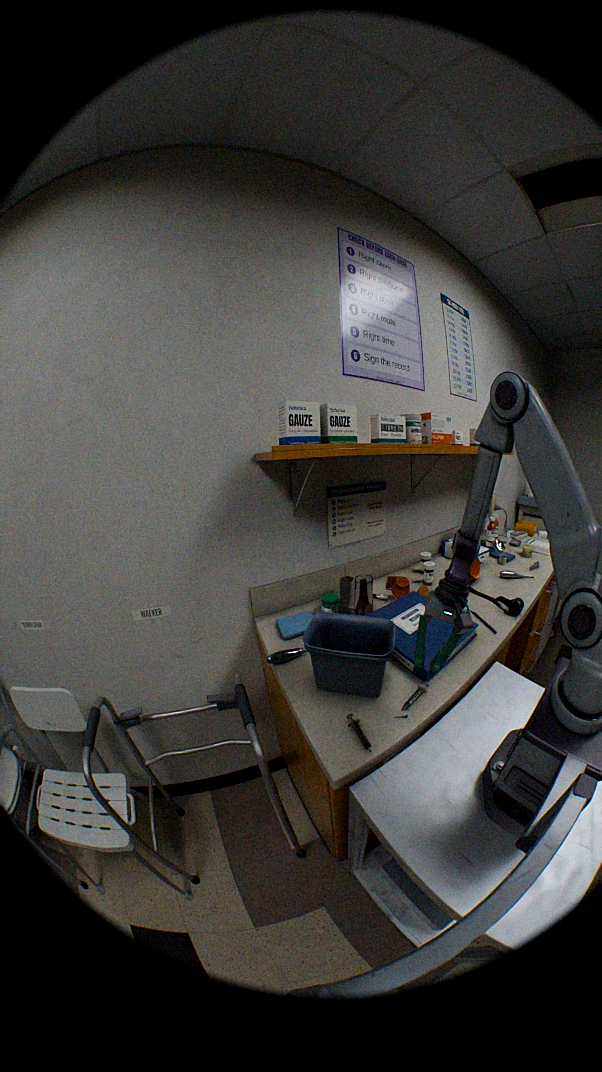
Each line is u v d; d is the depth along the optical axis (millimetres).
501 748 320
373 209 901
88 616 561
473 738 400
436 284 1164
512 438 336
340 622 622
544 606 1053
